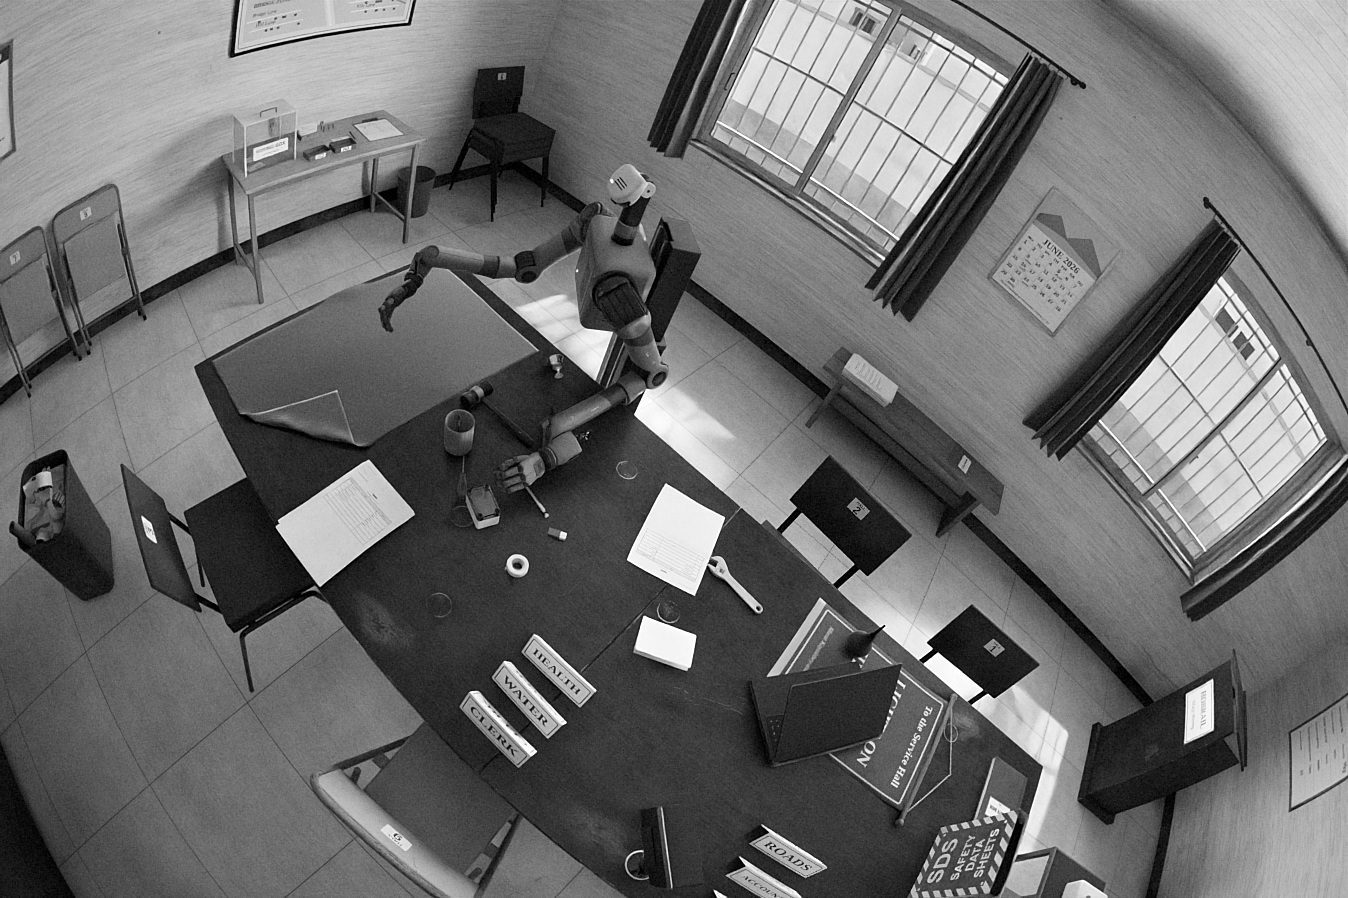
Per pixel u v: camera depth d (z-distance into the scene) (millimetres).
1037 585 3210
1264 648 2137
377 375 1567
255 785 1235
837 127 2751
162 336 2018
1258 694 2201
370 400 1505
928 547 3106
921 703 1541
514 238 3499
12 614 897
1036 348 2604
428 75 2776
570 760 1132
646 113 3233
